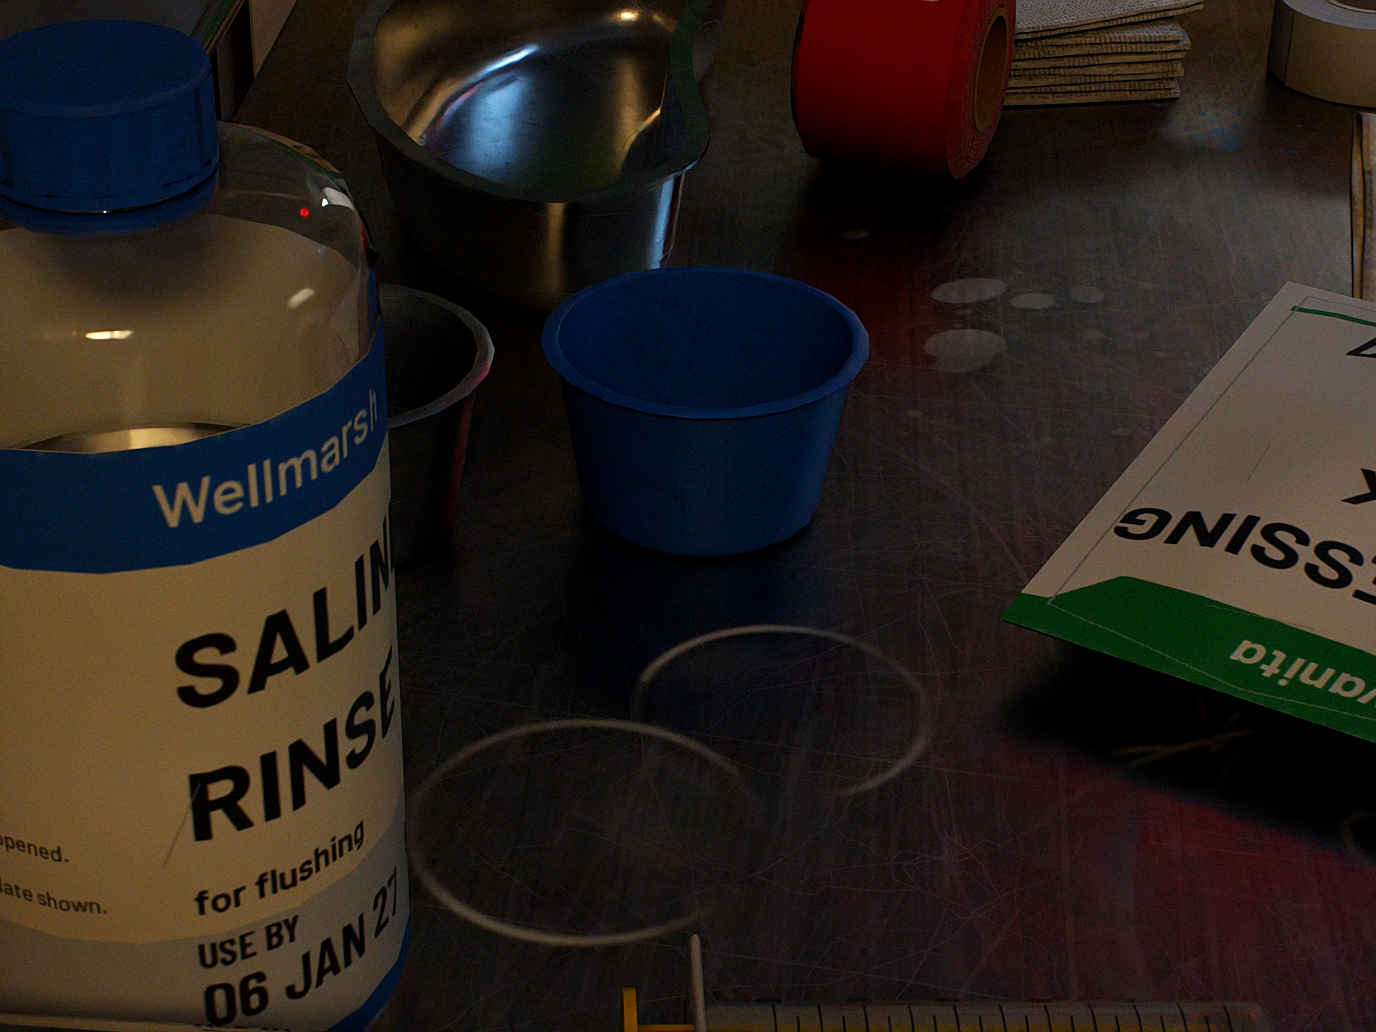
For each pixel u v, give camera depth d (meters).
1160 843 0.486
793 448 0.554
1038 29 0.770
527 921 0.464
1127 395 0.634
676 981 0.451
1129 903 0.471
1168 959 0.458
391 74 0.740
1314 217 0.723
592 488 0.571
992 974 0.454
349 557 0.388
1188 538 0.541
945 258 0.697
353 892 0.416
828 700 0.523
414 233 0.684
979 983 0.452
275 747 0.389
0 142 0.360
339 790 0.404
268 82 0.794
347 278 0.372
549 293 0.652
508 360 0.644
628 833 0.486
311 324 0.364
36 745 0.380
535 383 0.634
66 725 0.378
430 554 0.567
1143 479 0.568
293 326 0.362
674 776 0.501
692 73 0.700
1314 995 0.451
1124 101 0.793
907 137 0.712
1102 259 0.698
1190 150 0.762
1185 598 0.526
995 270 0.692
